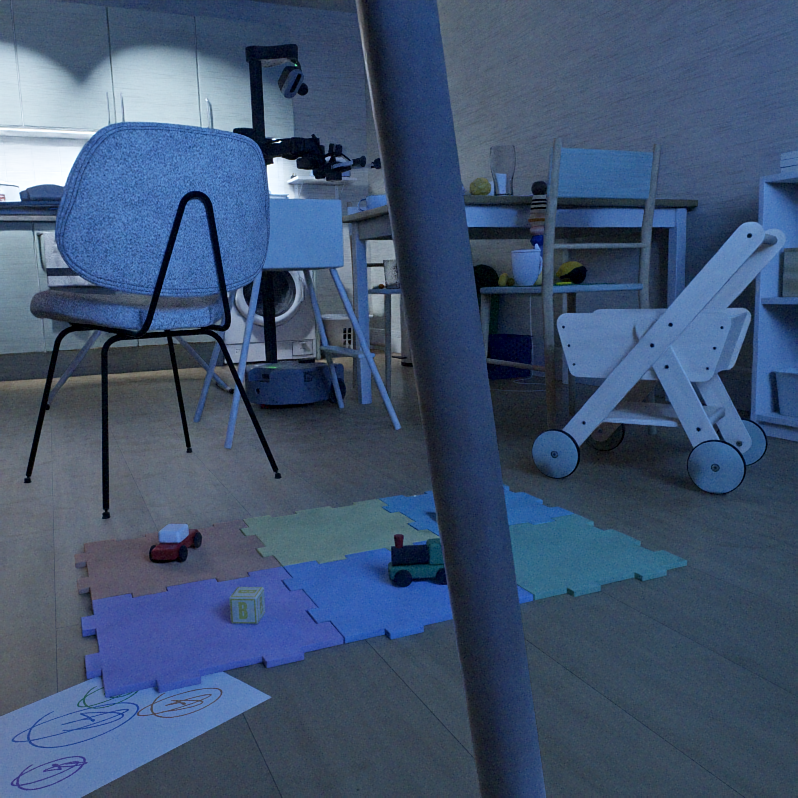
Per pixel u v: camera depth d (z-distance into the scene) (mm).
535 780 182
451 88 4377
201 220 1665
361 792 727
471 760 771
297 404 3139
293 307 4868
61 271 4263
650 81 2974
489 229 3242
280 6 5193
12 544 1484
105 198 1550
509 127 3880
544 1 3531
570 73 3407
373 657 990
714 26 2676
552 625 1065
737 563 1272
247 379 3054
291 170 5361
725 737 796
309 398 3001
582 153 2090
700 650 982
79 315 1711
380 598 1151
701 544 1367
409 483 1845
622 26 3086
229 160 1677
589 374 1813
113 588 1222
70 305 1720
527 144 3752
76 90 4473
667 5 2862
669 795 710
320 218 2432
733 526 1458
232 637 1036
